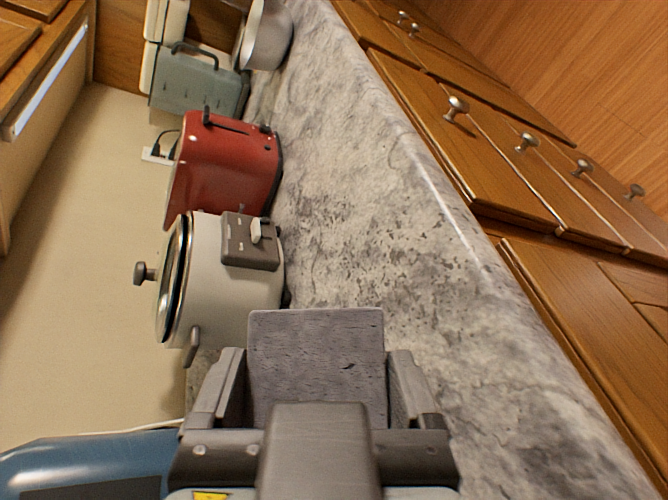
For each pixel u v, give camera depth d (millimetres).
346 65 547
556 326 285
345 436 106
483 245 295
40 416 599
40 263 766
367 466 98
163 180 1097
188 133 655
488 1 1582
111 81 1278
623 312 344
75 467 265
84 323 726
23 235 790
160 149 1186
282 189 717
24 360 641
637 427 231
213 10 1189
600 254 504
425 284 325
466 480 257
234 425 163
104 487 263
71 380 652
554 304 291
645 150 984
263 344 188
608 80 1096
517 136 698
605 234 505
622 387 252
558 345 245
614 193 758
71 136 1048
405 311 342
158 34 1043
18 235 785
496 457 240
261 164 699
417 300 330
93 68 1237
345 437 106
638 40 1043
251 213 763
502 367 247
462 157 445
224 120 722
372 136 447
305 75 707
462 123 565
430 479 118
